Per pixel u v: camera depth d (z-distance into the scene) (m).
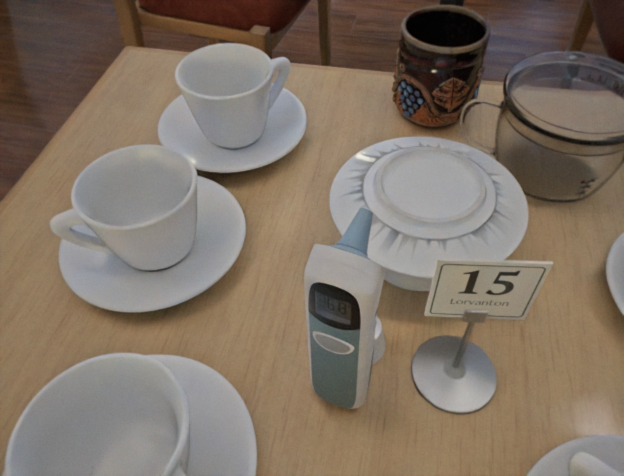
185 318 0.419
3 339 0.409
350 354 0.301
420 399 0.374
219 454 0.339
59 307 0.427
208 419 0.354
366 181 0.413
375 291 0.264
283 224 0.482
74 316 0.422
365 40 2.065
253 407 0.372
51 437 0.303
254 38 1.261
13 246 0.468
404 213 0.381
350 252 0.262
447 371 0.378
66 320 0.419
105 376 0.316
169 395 0.307
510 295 0.309
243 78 0.547
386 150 0.441
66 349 0.403
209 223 0.469
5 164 1.633
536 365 0.390
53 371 0.392
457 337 0.402
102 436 0.337
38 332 0.413
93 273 0.431
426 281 0.423
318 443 0.356
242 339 0.406
